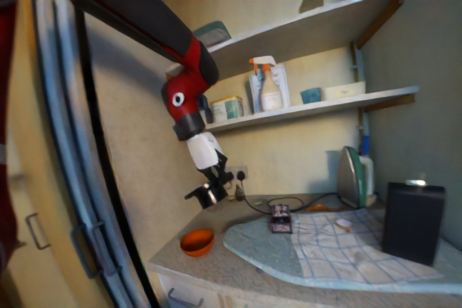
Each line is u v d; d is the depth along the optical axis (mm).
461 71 226
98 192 375
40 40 322
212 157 426
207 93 891
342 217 444
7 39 174
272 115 502
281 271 307
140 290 422
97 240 383
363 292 259
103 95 390
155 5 202
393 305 221
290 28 452
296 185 801
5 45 173
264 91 532
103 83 390
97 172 364
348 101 410
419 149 361
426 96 317
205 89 387
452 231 274
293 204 696
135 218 450
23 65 330
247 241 430
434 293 215
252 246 405
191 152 465
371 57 511
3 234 130
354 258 293
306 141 741
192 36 277
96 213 408
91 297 475
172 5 859
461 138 247
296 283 284
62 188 361
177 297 474
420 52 307
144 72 533
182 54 272
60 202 371
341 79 629
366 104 528
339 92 528
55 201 391
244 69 739
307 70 675
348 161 543
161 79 617
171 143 648
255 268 382
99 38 377
